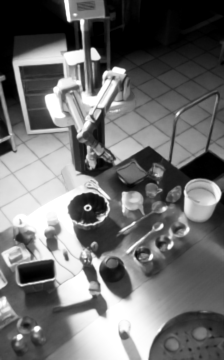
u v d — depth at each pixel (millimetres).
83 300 2234
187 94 4793
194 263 2408
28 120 4197
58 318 2193
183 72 5085
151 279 2342
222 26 5823
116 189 2784
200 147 4209
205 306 2234
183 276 2353
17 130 4394
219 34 5679
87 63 2776
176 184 2811
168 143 4250
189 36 5648
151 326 2163
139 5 5327
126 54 5359
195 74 5056
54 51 3819
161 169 2757
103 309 2225
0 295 2282
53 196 3792
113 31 5739
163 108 4625
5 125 4080
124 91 2857
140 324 2170
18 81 3855
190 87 4882
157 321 2180
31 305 2242
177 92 4819
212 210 2537
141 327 2159
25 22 5925
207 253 2452
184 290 2296
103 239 2521
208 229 2566
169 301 2254
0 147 4223
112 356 2063
